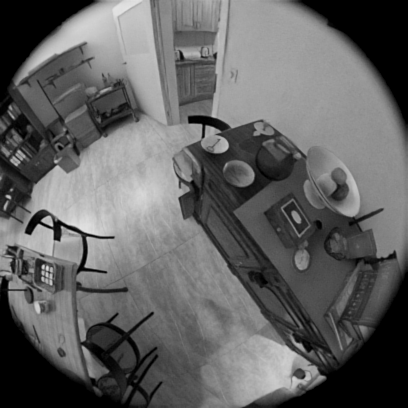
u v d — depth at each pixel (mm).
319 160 414
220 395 478
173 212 1400
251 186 453
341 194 318
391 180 190
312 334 314
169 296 1039
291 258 337
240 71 575
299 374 444
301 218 326
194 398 460
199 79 1971
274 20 219
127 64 1383
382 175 226
